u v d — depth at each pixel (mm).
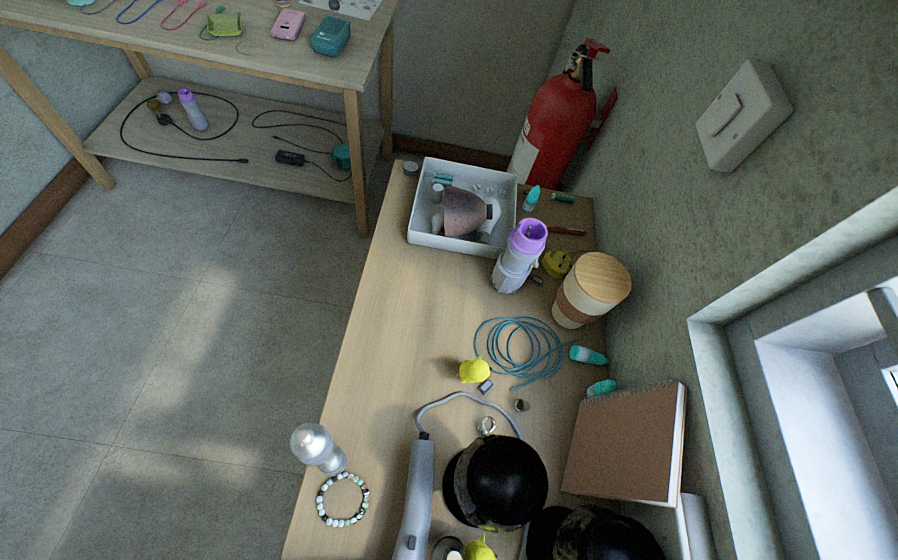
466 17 1429
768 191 398
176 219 1608
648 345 555
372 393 583
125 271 1464
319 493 504
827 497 362
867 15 330
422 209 773
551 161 923
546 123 850
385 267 697
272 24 1128
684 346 480
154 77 1728
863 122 317
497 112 1743
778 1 430
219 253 1557
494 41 1487
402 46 1548
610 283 578
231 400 1289
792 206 367
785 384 417
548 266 726
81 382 1255
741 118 416
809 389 418
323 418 556
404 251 720
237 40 1068
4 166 1339
